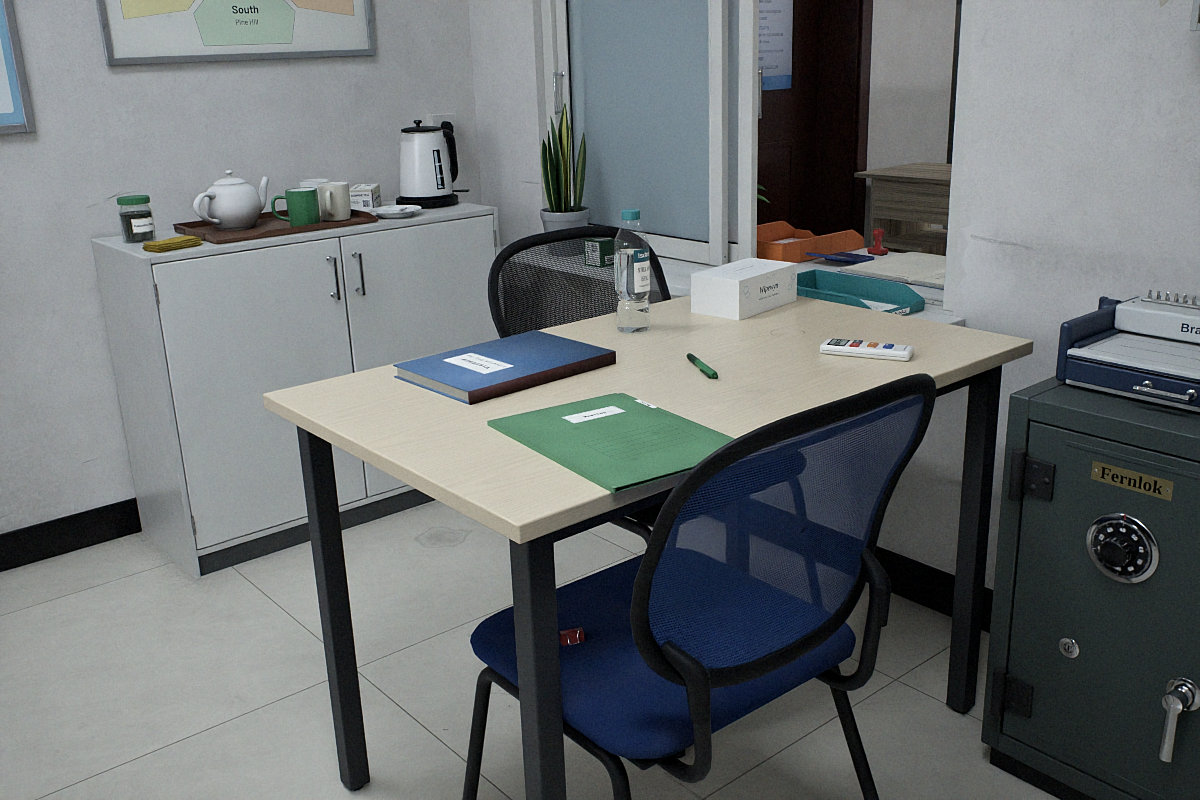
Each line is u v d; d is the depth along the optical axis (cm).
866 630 148.0
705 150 282.8
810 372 176.8
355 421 161.3
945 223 402.5
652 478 136.1
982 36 212.2
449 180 318.4
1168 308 179.3
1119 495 165.6
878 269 272.6
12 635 254.2
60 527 293.1
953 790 191.1
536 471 140.0
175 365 262.8
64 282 281.8
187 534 274.0
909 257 285.8
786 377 174.7
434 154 312.9
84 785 200.7
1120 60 193.4
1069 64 200.5
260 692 227.9
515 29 323.7
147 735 214.8
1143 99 191.9
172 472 272.1
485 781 197.8
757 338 197.9
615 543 289.7
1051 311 213.8
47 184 274.4
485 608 258.7
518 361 180.8
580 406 162.9
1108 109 196.9
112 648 247.0
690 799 191.2
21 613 264.2
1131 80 192.8
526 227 341.4
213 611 261.9
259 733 214.2
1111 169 198.8
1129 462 163.2
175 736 214.2
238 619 257.7
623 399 165.8
